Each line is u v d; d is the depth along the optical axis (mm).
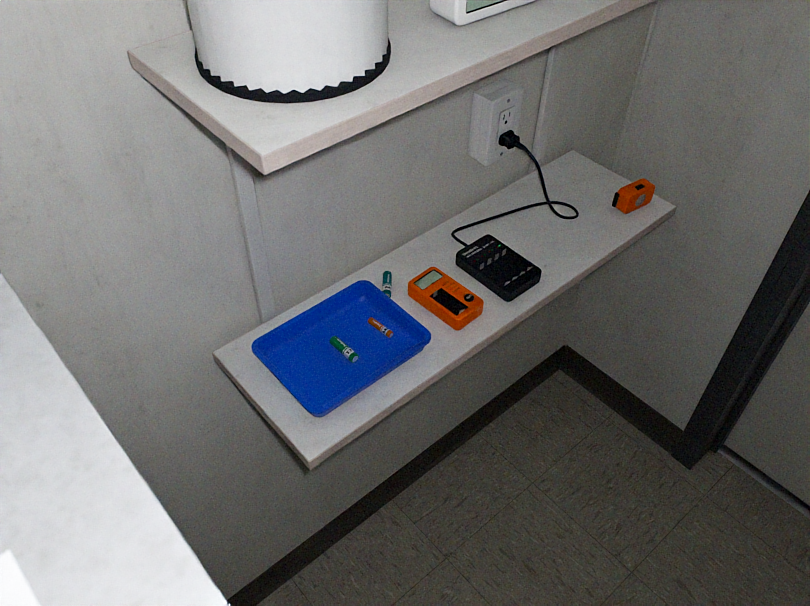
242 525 1361
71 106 692
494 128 1109
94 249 799
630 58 1358
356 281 1107
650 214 1231
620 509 1752
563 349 2005
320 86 613
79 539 239
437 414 1682
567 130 1351
